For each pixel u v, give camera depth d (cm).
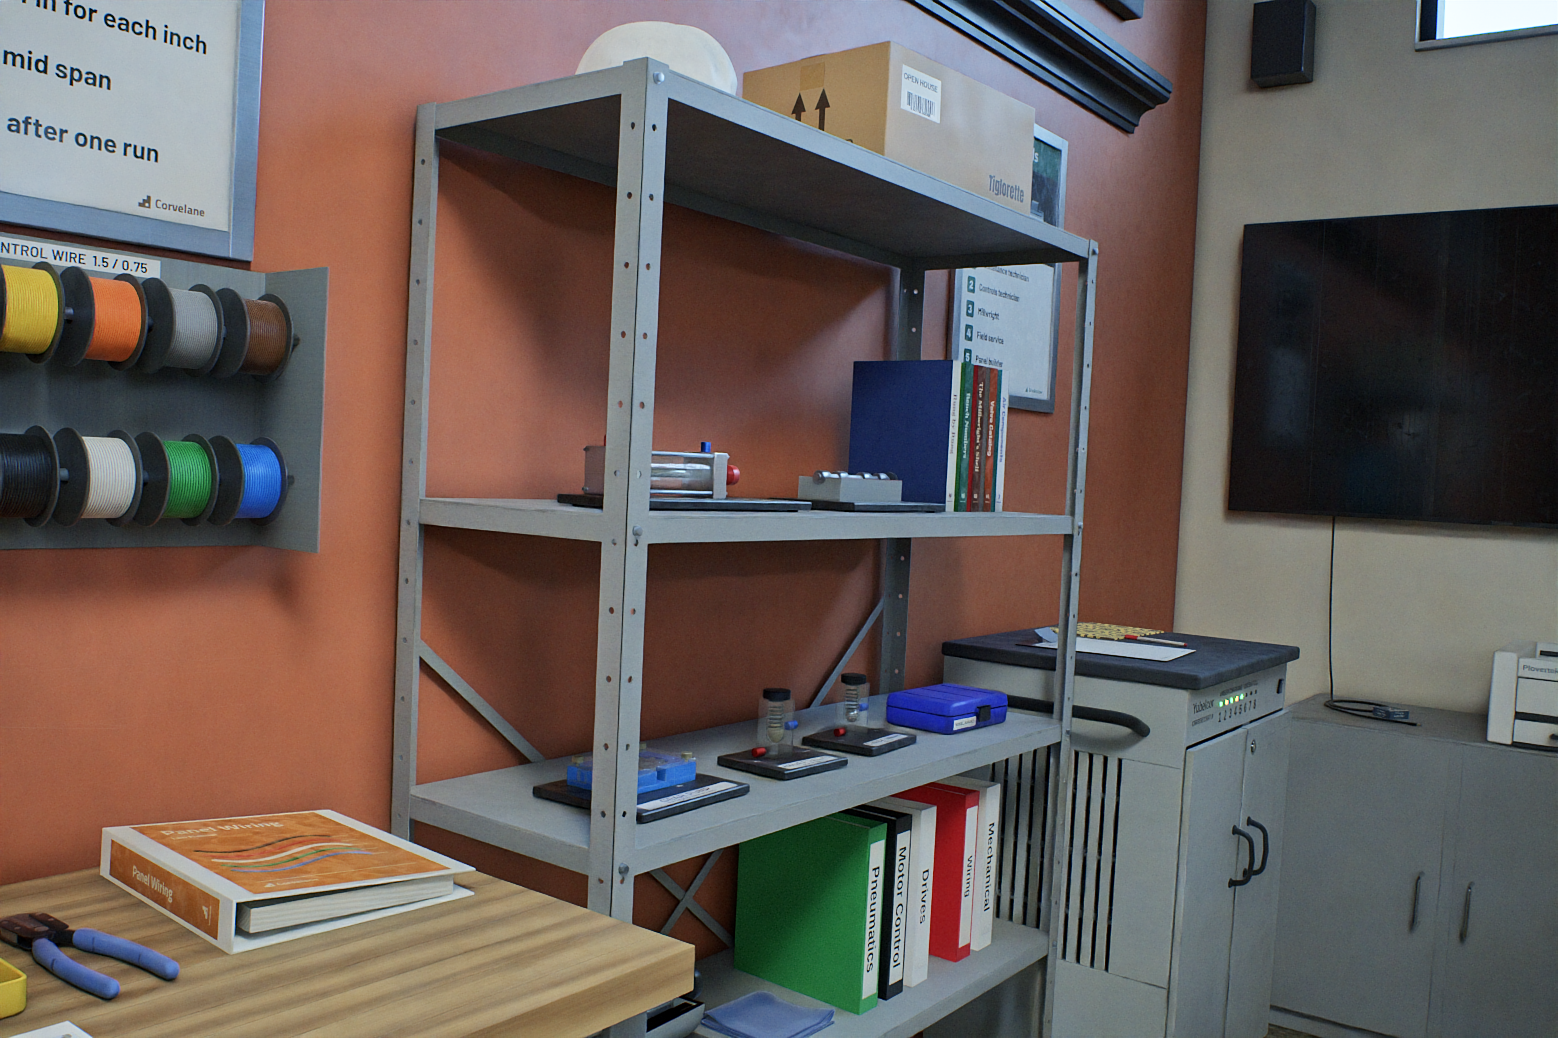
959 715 231.1
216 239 145.5
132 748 142.9
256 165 148.8
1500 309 334.5
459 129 169.9
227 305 139.9
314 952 117.4
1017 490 308.8
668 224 206.9
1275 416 369.7
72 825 138.0
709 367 217.1
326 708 162.6
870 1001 203.5
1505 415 334.0
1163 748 243.5
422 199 164.5
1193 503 393.6
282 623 156.9
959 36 274.7
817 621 246.6
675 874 218.3
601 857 145.9
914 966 213.7
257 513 142.9
